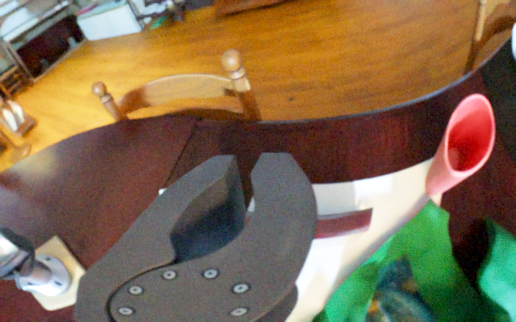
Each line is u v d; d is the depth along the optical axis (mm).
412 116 174
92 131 508
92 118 1819
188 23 2943
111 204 288
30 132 1923
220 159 108
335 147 228
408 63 812
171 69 2081
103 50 3403
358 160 187
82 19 4044
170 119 451
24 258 112
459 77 419
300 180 67
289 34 1722
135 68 2408
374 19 1289
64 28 4182
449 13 759
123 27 3626
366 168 168
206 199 79
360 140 211
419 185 71
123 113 540
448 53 597
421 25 923
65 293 86
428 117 147
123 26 3615
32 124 2068
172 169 327
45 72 3470
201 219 73
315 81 1161
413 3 1121
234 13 2592
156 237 53
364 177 159
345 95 950
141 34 3339
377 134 199
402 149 148
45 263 141
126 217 257
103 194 314
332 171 198
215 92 473
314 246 100
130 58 2709
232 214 86
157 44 2757
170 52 2413
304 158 242
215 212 80
